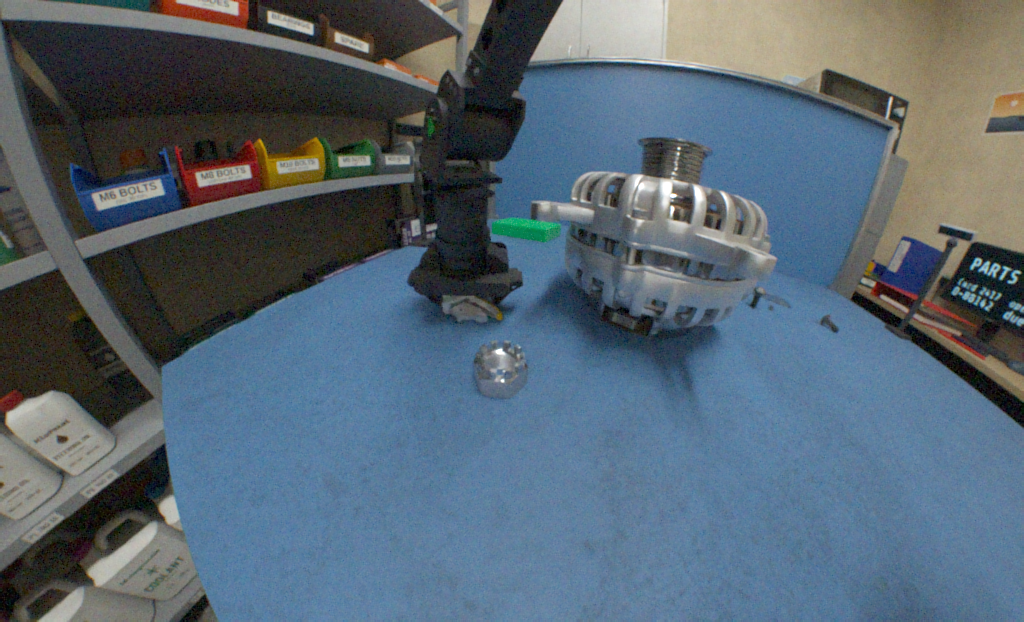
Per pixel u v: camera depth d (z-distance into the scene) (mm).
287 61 291
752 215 165
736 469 132
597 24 744
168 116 240
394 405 193
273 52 244
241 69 246
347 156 515
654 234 197
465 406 200
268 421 150
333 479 125
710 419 178
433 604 74
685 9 692
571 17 761
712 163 627
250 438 131
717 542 91
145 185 146
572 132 772
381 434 165
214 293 506
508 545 106
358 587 73
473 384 223
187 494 74
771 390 197
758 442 148
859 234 436
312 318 304
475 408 198
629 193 200
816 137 411
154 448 173
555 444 170
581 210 242
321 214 849
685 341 287
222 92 284
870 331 299
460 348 269
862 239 488
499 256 287
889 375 175
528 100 764
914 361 187
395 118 948
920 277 419
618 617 68
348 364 231
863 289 536
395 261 529
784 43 554
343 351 248
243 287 603
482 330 302
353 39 373
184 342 311
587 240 269
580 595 80
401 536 103
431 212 260
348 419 172
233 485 95
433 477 141
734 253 147
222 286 530
